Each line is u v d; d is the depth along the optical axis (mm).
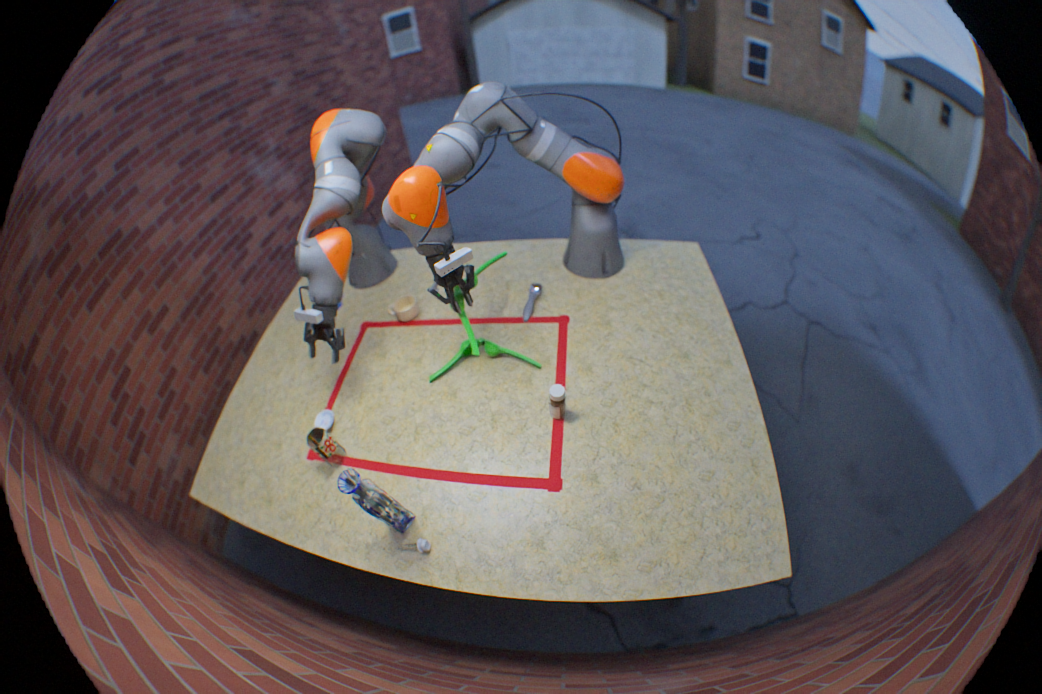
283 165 2015
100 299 703
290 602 982
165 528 996
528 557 706
